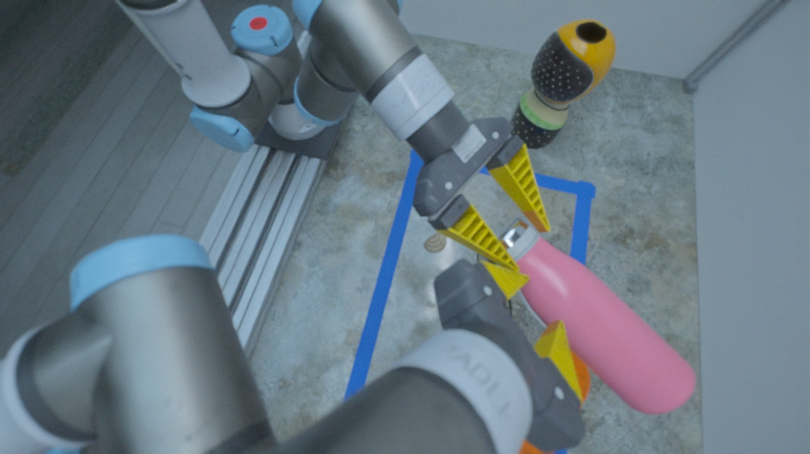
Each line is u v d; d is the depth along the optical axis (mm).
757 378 441
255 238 593
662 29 641
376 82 257
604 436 502
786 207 459
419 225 632
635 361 293
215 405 138
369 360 553
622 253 597
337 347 562
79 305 147
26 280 1556
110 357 135
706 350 525
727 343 494
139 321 141
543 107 586
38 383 132
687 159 656
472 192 651
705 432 493
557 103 554
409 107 255
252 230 606
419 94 252
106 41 2069
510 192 325
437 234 613
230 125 452
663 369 290
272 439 152
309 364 554
